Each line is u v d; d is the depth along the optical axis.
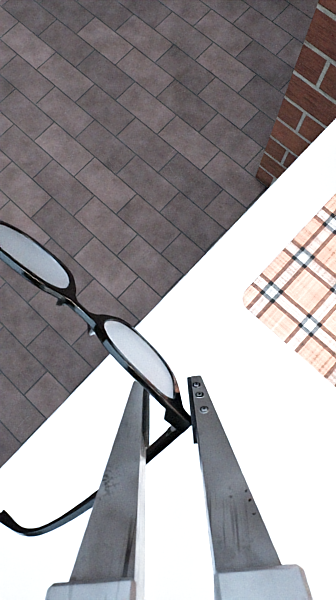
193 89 1.337
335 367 0.380
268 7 1.389
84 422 0.382
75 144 1.314
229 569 0.111
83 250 1.240
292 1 1.390
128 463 0.150
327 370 0.380
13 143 1.324
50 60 1.383
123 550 0.120
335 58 0.730
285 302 0.395
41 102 1.351
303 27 1.367
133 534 0.125
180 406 0.174
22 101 1.355
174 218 1.248
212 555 0.126
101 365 0.392
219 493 0.135
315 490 0.361
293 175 0.423
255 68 1.343
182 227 1.241
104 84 1.355
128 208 1.261
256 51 1.356
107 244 1.240
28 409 1.151
